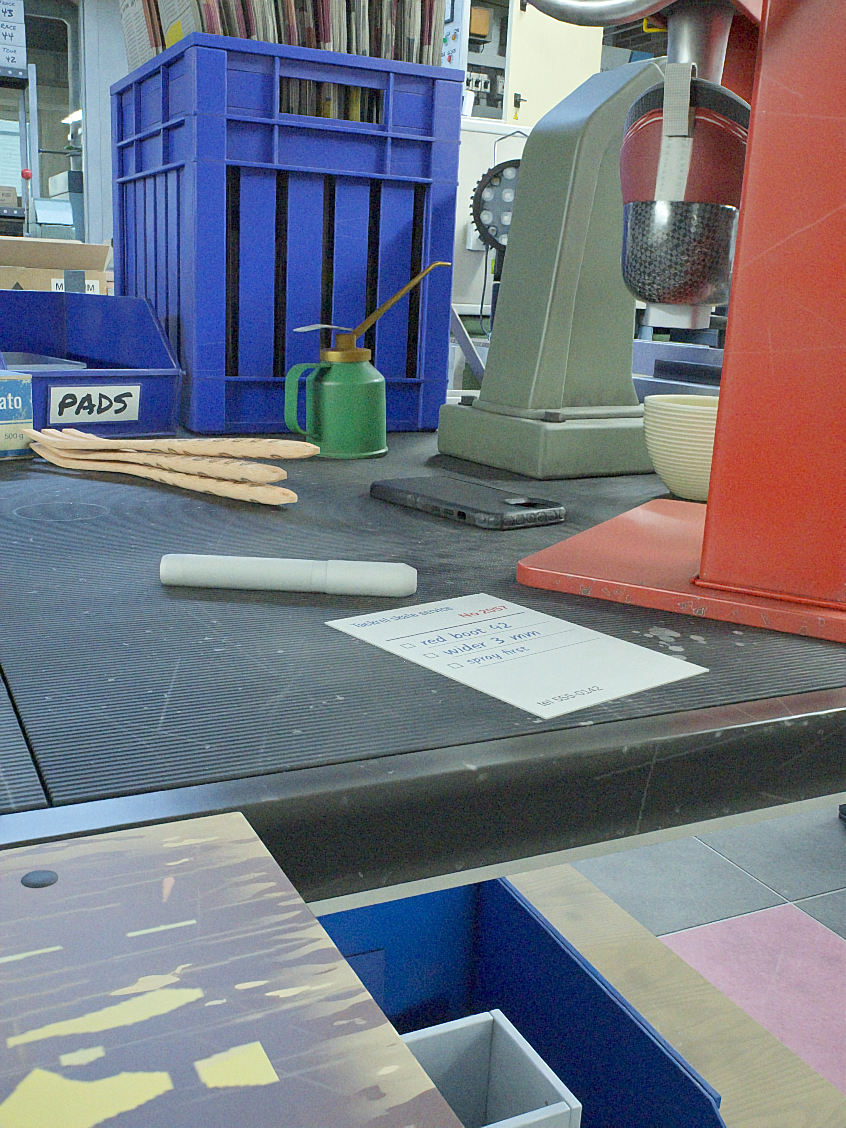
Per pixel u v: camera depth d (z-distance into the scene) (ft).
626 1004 3.024
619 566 2.099
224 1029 0.765
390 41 3.859
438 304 4.092
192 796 1.181
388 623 1.804
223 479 2.771
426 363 4.128
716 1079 3.731
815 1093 3.687
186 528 2.423
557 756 1.333
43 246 9.886
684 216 2.107
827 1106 3.630
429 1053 0.881
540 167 3.341
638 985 4.220
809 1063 4.741
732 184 2.106
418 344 4.132
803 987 5.266
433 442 3.948
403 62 3.821
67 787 1.185
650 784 1.407
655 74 3.287
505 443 3.353
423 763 1.290
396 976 3.711
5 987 0.799
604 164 3.314
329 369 3.467
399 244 4.003
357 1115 0.692
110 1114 0.682
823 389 1.823
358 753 1.306
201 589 1.957
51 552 2.163
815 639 1.837
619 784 1.384
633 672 1.625
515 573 2.172
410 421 4.187
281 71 3.680
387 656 1.651
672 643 1.779
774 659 1.723
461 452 3.554
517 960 3.532
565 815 1.358
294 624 1.784
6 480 2.869
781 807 1.766
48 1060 0.727
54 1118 0.677
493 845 1.320
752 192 1.818
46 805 1.146
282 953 0.855
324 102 3.843
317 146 3.791
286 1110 0.693
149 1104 0.693
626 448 3.377
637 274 2.177
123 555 2.166
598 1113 3.142
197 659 1.599
